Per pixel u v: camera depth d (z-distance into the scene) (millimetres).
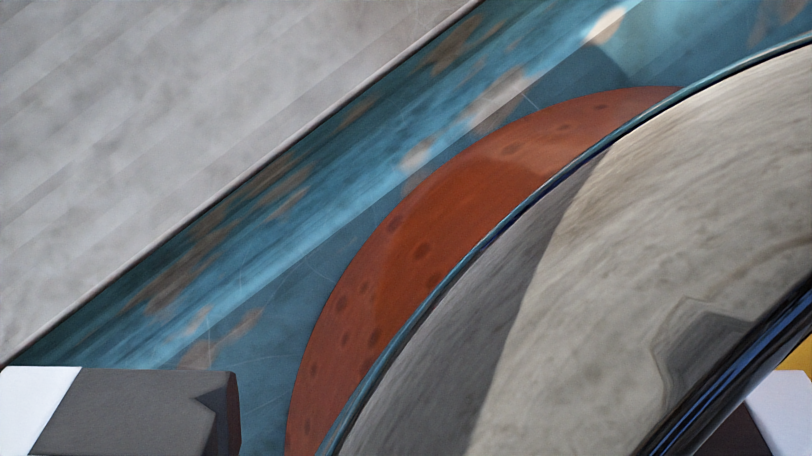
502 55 162
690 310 73
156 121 146
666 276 76
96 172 146
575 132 149
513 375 80
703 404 68
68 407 87
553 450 73
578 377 75
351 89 151
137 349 157
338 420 99
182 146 148
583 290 80
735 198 77
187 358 156
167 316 159
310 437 154
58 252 148
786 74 86
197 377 92
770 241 72
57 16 140
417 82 169
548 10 164
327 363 153
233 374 94
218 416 90
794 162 76
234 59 146
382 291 148
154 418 85
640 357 73
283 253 156
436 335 90
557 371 77
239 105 148
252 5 145
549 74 157
